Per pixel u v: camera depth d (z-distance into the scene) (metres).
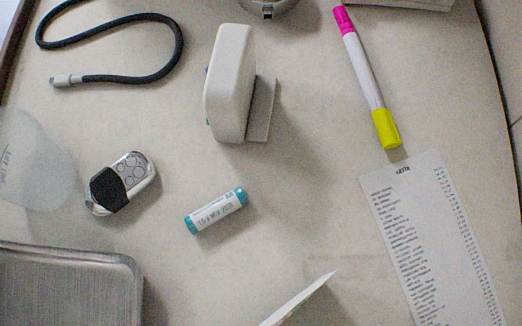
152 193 0.317
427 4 0.365
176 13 0.374
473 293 0.287
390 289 0.292
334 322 0.284
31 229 0.307
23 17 0.371
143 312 0.287
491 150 0.327
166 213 0.312
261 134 0.326
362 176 0.320
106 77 0.344
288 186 0.319
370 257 0.300
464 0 0.382
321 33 0.365
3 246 0.280
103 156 0.328
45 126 0.338
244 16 0.372
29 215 0.311
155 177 0.322
